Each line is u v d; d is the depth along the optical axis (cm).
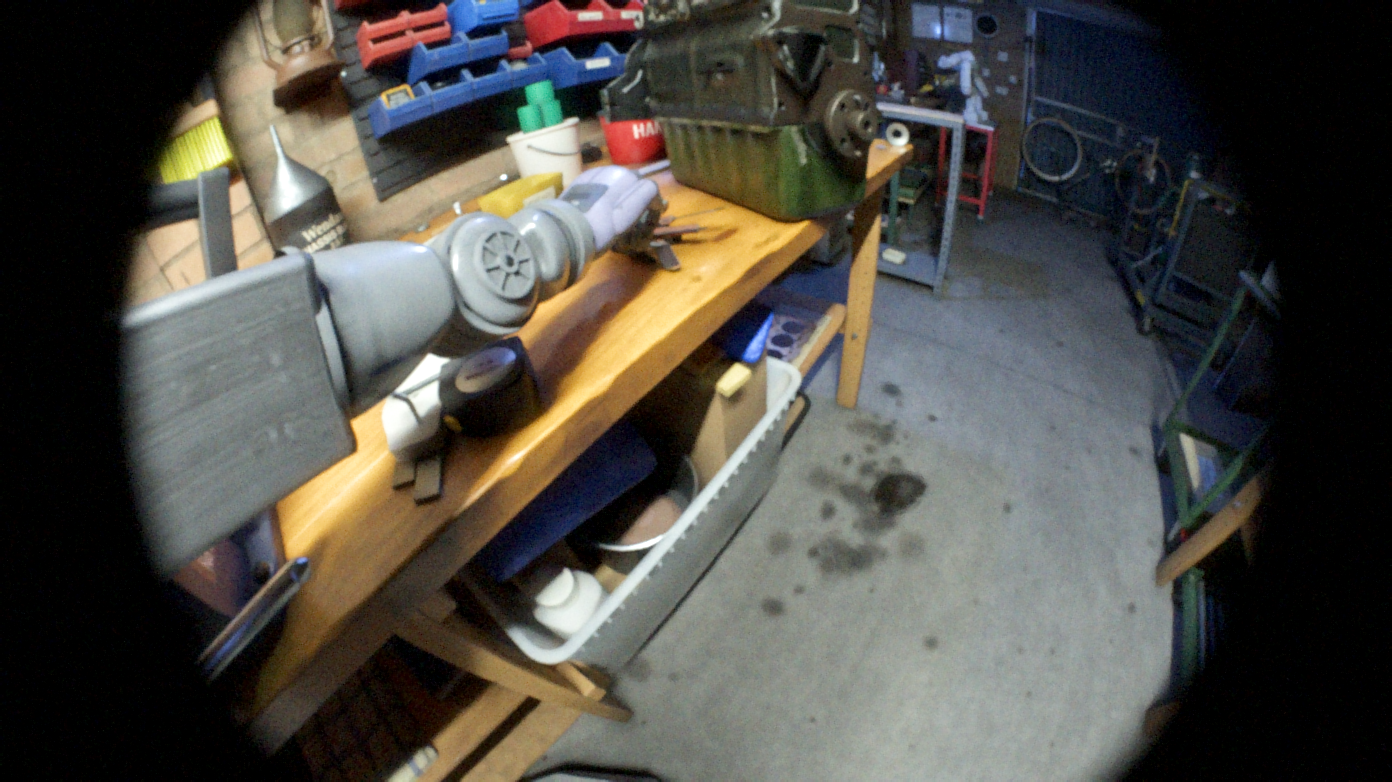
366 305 12.1
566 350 34.2
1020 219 280.1
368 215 71.6
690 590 102.1
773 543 110.2
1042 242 244.1
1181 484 72.3
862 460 127.3
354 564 19.3
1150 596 64.9
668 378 63.1
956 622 82.4
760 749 67.9
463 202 91.5
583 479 51.5
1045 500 101.5
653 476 77.4
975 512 105.3
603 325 36.4
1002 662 70.3
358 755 37.3
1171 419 89.1
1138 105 196.3
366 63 51.7
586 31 78.9
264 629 13.4
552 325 37.5
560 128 72.2
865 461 126.8
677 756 68.1
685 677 83.8
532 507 46.2
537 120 70.8
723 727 73.1
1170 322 131.7
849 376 136.4
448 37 59.5
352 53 50.2
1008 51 259.1
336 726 40.4
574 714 76.2
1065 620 72.0
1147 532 79.8
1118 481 97.3
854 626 88.3
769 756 66.3
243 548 17.5
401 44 51.8
